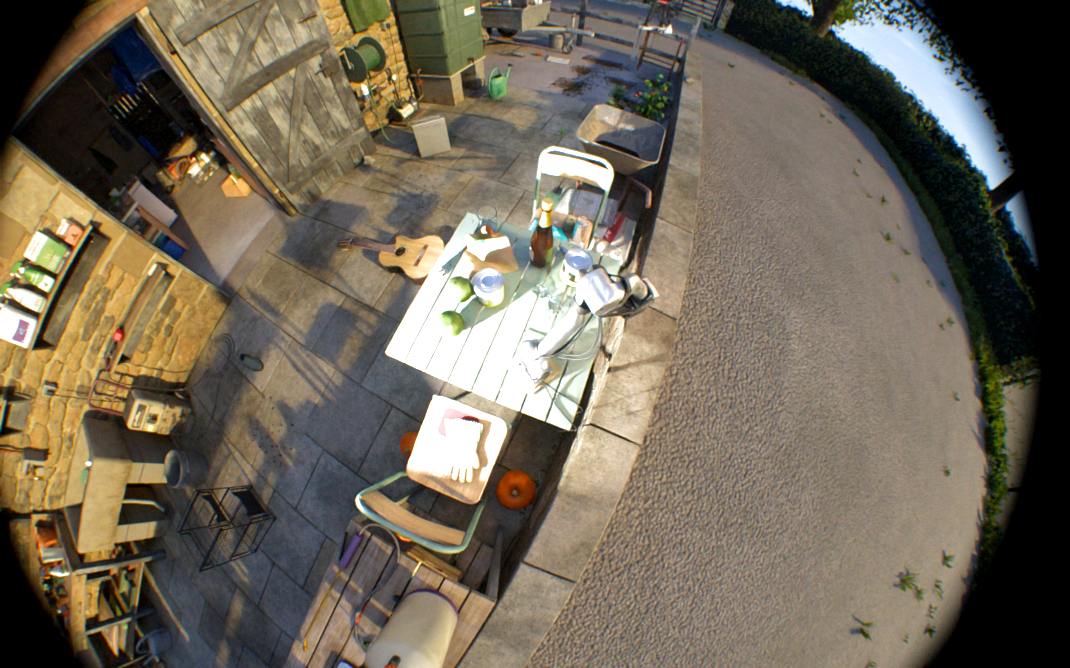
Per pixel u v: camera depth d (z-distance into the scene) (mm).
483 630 793
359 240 1929
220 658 834
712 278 1870
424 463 1074
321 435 1539
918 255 2122
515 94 2809
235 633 964
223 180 2645
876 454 1266
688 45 2764
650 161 1668
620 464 1017
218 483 1387
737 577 1143
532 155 2340
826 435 1399
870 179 2777
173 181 2947
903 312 1735
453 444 1082
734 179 2308
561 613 1173
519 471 1385
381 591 635
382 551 683
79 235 552
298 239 2094
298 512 1368
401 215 2112
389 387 1642
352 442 1527
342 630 573
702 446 1469
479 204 2119
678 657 982
